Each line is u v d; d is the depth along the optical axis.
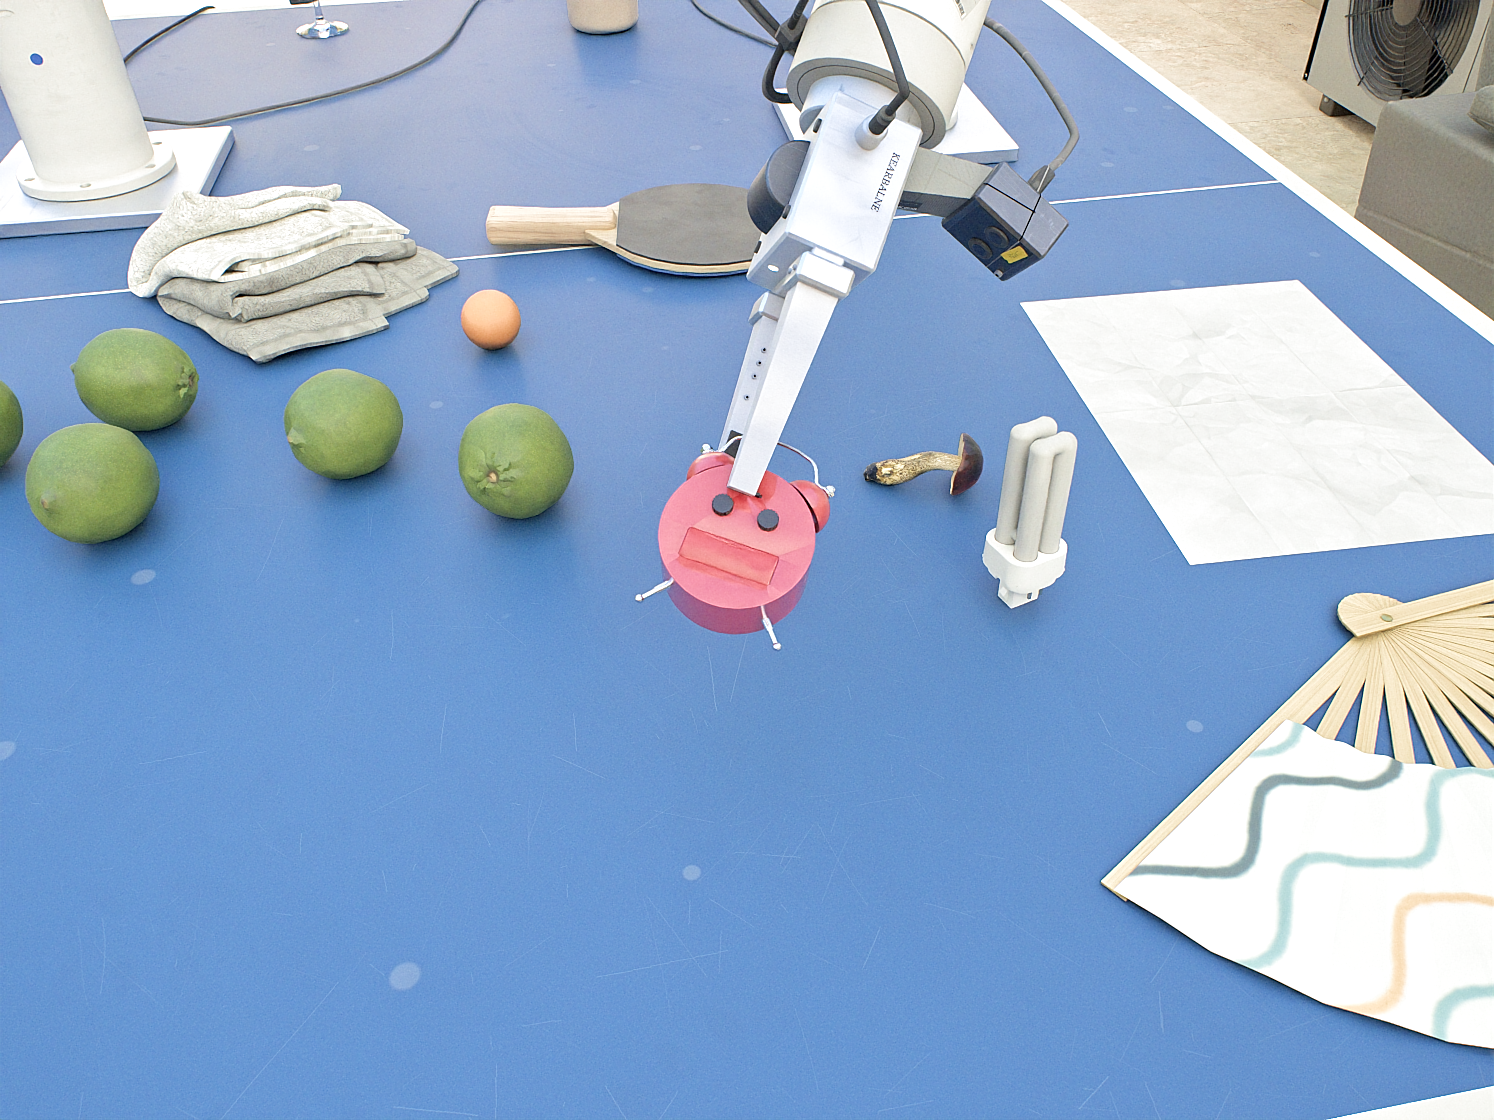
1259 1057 0.435
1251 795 0.520
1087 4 4.045
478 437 0.645
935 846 0.508
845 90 0.520
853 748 0.551
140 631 0.619
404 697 0.580
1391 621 0.600
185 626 0.621
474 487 0.650
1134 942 0.472
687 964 0.468
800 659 0.595
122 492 0.647
